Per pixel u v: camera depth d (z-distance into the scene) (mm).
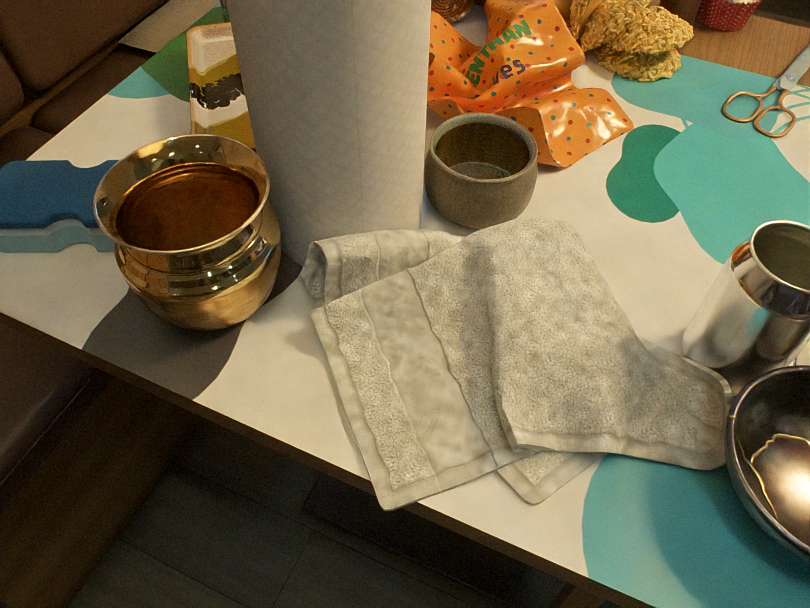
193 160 454
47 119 1105
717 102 658
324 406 445
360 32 359
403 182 466
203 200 498
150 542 1097
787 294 368
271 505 1138
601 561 384
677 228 549
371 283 470
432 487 406
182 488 1155
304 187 447
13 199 513
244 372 461
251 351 471
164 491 1151
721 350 419
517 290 447
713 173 592
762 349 399
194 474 1171
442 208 532
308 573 1069
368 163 432
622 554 386
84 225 504
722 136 625
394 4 357
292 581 1061
